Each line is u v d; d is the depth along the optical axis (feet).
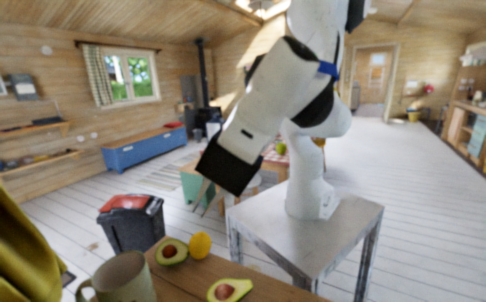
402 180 8.960
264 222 2.362
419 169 9.854
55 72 9.183
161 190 9.171
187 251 1.872
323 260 1.835
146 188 9.402
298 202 2.361
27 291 1.415
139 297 1.365
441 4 11.953
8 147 8.162
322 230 2.191
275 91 1.018
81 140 10.219
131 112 12.499
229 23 14.108
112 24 10.052
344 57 20.776
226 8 11.650
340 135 1.973
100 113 10.980
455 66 17.421
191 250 1.843
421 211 6.950
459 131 11.832
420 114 18.902
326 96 1.300
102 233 6.677
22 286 1.393
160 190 9.175
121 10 9.220
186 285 1.694
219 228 6.679
